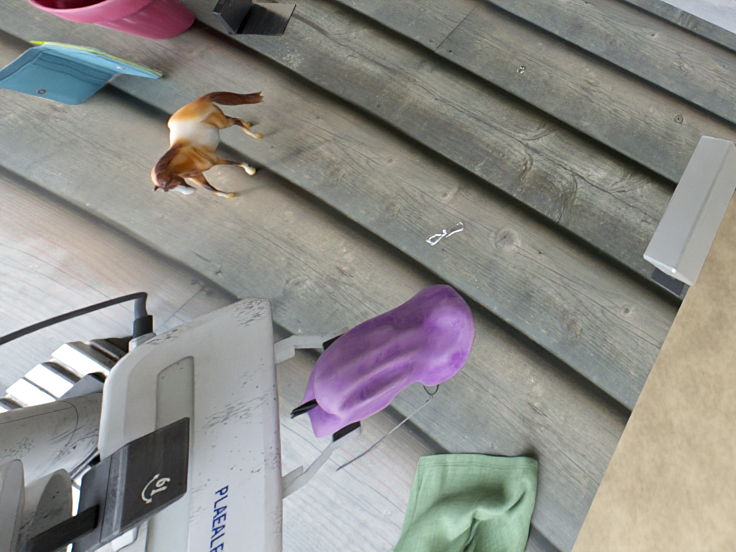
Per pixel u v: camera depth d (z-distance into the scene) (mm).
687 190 278
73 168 903
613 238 833
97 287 814
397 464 698
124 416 355
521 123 938
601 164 897
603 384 733
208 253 832
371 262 818
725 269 1472
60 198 880
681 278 258
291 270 816
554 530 664
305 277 810
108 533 292
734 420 1299
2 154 917
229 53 1013
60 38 1026
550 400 725
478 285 799
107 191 884
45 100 964
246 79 985
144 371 371
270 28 1041
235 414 380
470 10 1071
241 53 1014
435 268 812
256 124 939
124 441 353
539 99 964
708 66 1001
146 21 974
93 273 824
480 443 704
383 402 416
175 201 873
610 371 741
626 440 1280
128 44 1021
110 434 349
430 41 1031
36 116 949
